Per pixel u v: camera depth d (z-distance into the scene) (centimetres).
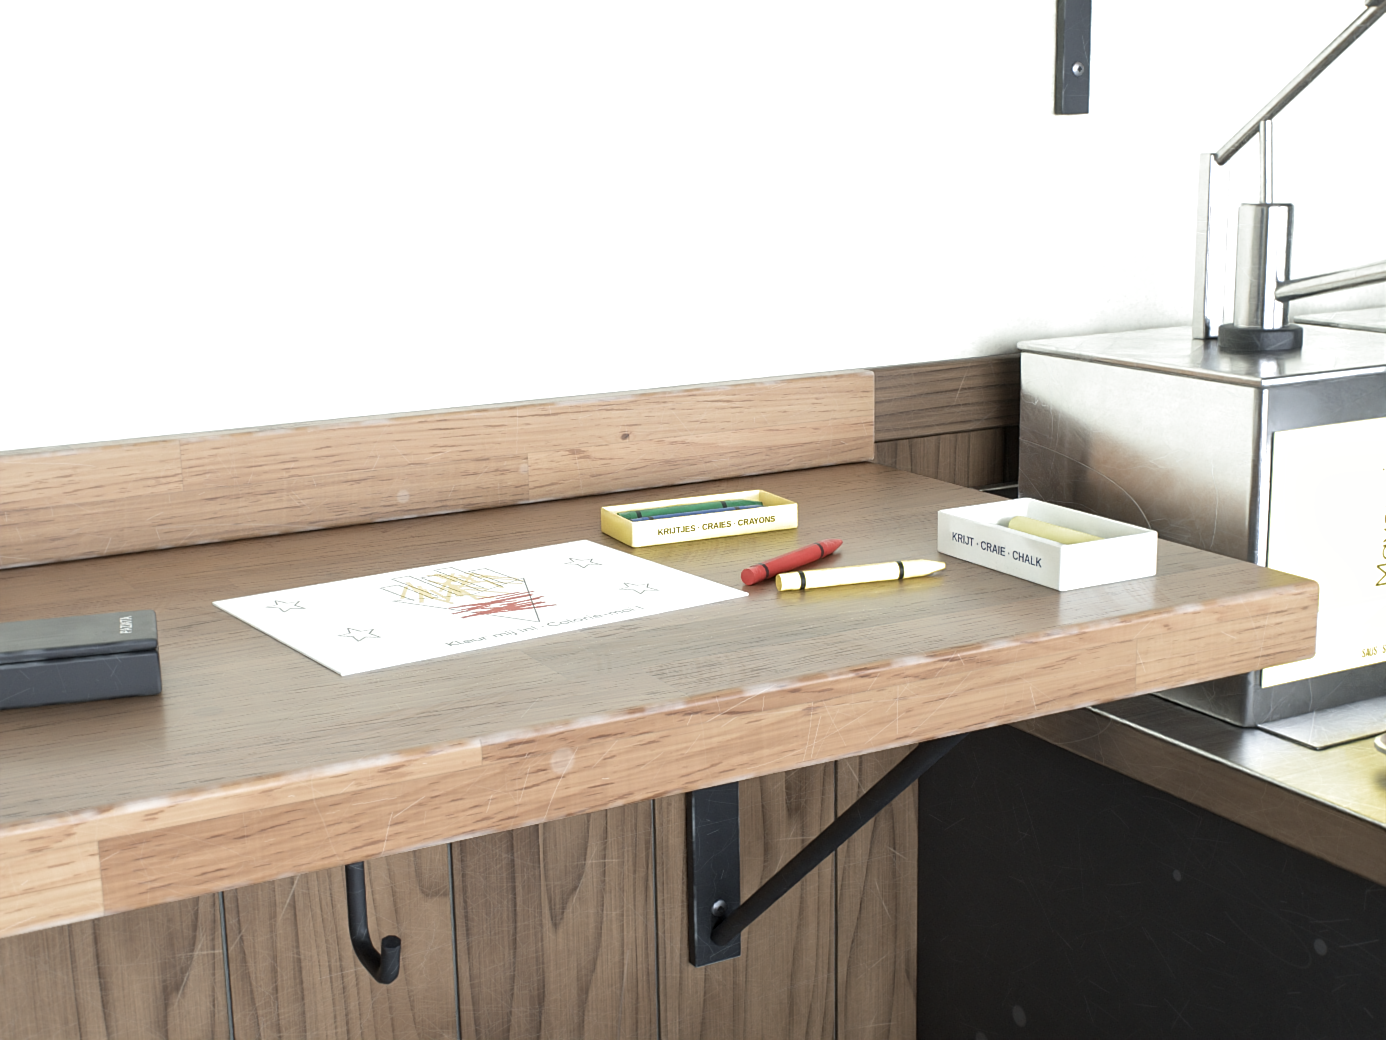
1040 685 81.9
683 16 111.7
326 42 101.6
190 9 97.8
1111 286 131.6
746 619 84.4
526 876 117.2
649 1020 123.8
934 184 122.7
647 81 111.3
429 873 113.8
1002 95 124.0
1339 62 138.3
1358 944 96.9
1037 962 121.5
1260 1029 104.0
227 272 101.2
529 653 79.7
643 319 114.1
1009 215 126.1
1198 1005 108.3
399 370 107.0
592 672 76.8
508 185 108.2
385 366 106.6
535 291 110.2
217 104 99.3
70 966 104.0
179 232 99.6
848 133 118.7
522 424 109.2
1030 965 122.2
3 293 95.9
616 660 78.4
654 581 91.1
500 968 117.5
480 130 106.8
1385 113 141.5
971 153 123.7
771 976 128.1
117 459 98.2
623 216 112.1
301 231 102.8
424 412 107.0
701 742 73.8
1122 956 113.8
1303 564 107.0
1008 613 84.5
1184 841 107.7
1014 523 96.5
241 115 100.1
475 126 106.6
